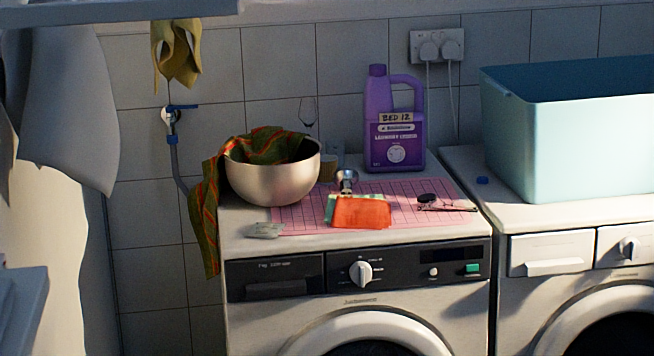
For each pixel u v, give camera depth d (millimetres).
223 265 1976
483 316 2102
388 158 2337
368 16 2455
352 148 2572
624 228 2069
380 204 2118
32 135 1278
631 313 2113
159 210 2556
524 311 2113
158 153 2500
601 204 2118
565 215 2066
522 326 2126
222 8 1172
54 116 1287
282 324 2038
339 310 2054
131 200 2535
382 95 2297
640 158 2123
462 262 2042
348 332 2016
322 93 2506
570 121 2051
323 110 2523
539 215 2071
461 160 2428
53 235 1708
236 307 2008
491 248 2042
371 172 2353
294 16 2427
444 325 2096
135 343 2685
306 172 2107
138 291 2630
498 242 2057
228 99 2476
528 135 2059
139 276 2615
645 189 2161
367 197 2155
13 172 1396
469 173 2336
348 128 2551
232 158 2152
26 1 1619
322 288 2016
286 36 2439
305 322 2044
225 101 2477
